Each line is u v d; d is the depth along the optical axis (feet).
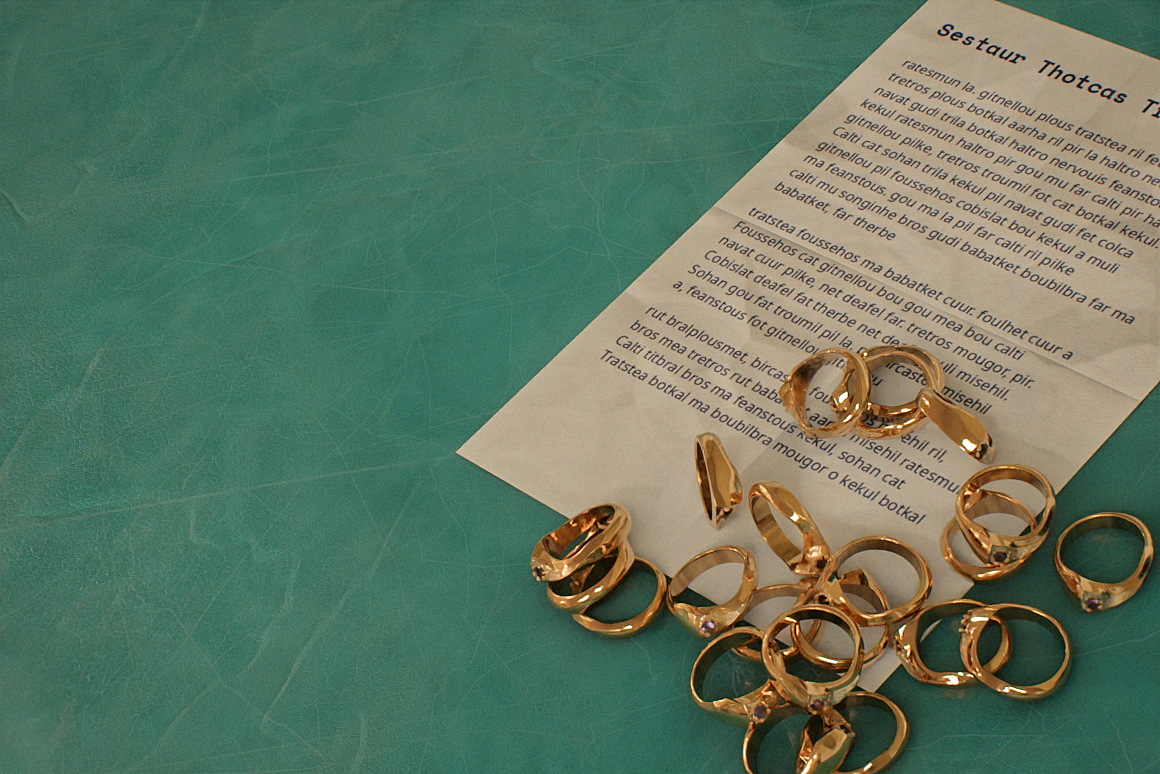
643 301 2.078
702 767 1.772
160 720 1.942
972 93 2.126
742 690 1.804
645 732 1.805
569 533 1.926
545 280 2.128
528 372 2.065
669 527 1.917
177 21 2.515
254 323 2.195
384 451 2.053
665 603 1.867
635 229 2.137
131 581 2.044
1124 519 1.786
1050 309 1.948
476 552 1.957
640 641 1.858
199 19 2.506
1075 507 1.823
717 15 2.286
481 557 1.953
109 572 2.057
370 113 2.333
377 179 2.271
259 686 1.935
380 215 2.238
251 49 2.449
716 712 1.761
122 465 2.132
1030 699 1.718
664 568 1.893
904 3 2.225
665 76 2.252
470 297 2.140
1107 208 1.999
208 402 2.149
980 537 1.782
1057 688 1.720
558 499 1.966
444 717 1.865
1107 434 1.855
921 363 1.907
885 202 2.072
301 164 2.315
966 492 1.816
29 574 2.083
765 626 1.832
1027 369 1.916
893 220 2.057
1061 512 1.823
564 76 2.290
